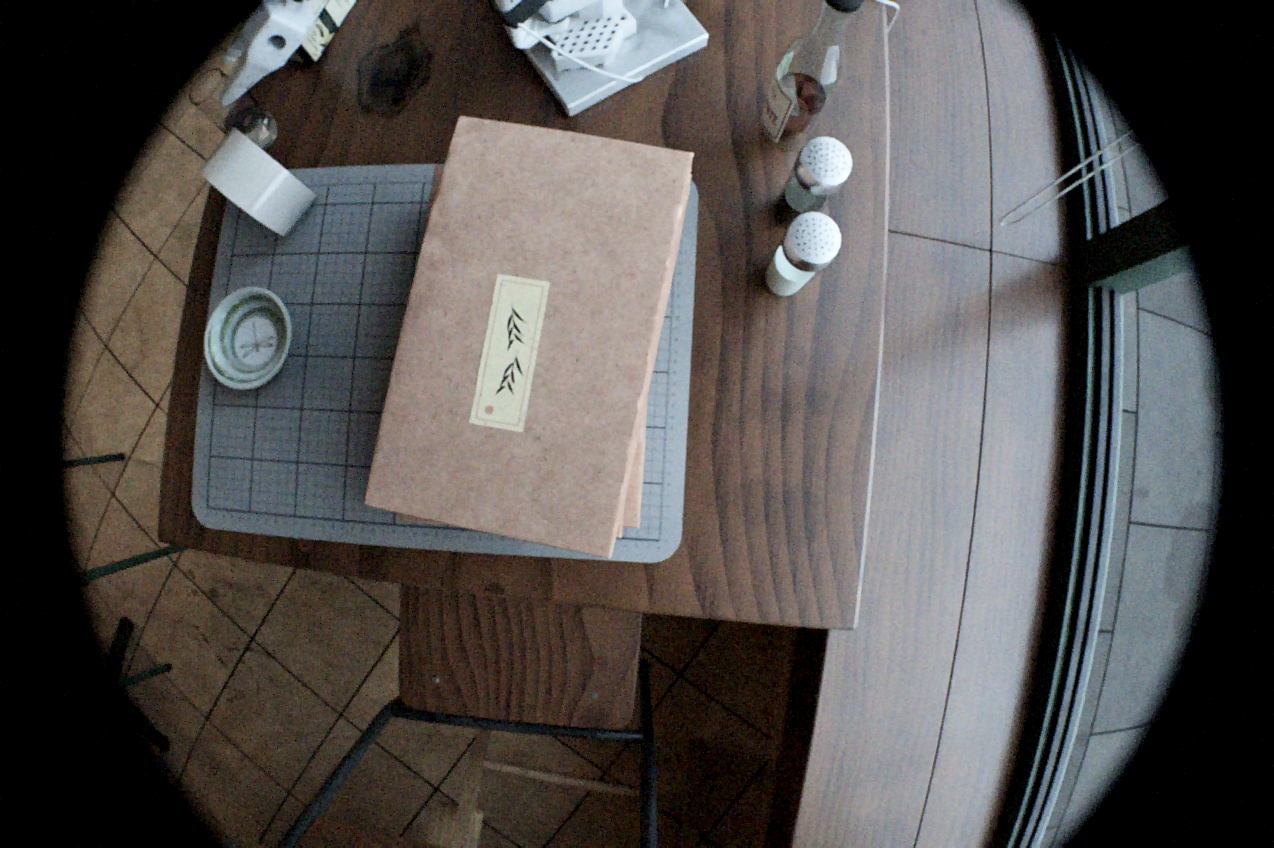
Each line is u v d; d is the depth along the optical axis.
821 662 0.565
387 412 0.353
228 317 0.439
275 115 0.464
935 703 0.560
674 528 0.447
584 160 0.360
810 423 0.453
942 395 0.572
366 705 1.176
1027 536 0.567
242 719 1.173
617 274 0.358
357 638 1.182
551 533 0.350
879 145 0.463
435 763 1.171
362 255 0.455
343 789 1.168
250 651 1.179
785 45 0.466
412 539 0.446
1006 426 0.571
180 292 1.210
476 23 0.467
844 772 0.557
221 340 0.439
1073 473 0.555
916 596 0.564
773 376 0.455
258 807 1.164
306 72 0.465
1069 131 0.572
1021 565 0.565
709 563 0.449
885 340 0.574
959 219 0.579
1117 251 0.501
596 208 0.359
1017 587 0.565
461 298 0.357
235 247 0.455
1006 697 0.560
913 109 0.584
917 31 0.588
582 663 0.732
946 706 0.560
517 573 0.449
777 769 1.097
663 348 0.452
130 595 1.182
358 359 0.452
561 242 0.359
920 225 0.579
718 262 0.458
